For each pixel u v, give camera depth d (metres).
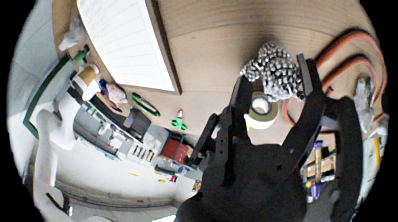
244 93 0.103
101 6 0.084
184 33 0.123
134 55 0.163
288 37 0.079
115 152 1.798
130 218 1.315
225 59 0.137
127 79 0.234
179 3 0.091
